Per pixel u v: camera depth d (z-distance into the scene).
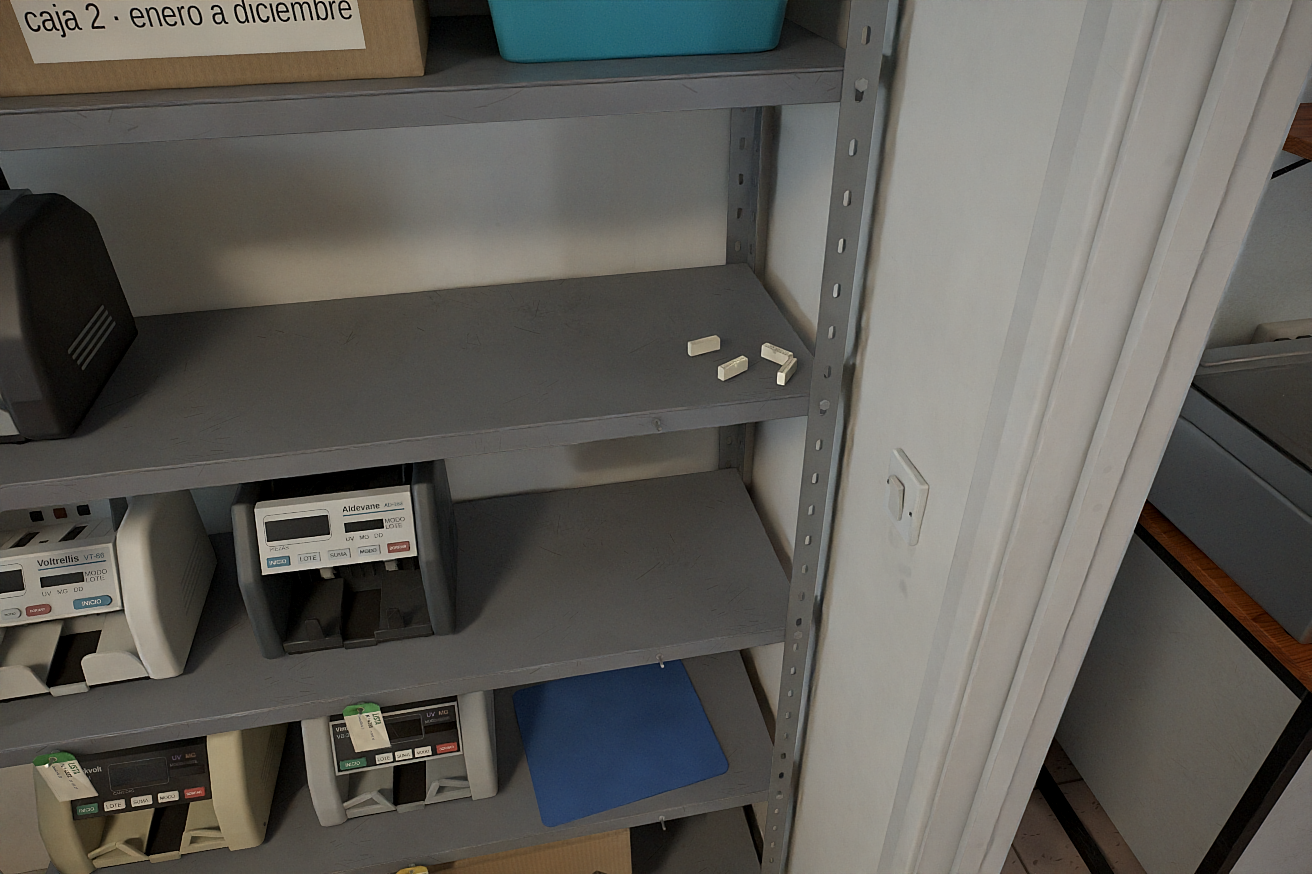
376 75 0.760
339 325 1.138
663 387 1.003
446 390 1.001
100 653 1.082
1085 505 0.703
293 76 0.747
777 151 1.203
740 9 0.813
